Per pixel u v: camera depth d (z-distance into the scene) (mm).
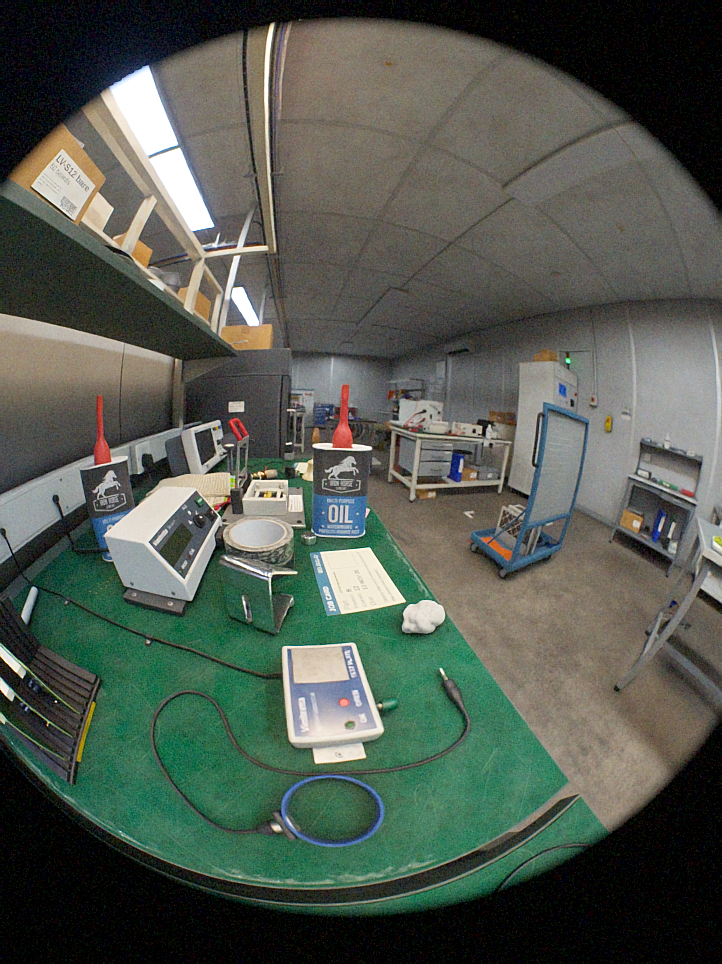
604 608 759
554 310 2318
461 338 5146
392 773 72
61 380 231
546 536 1559
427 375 7030
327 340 7223
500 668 684
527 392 2713
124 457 294
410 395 8023
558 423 1090
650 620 415
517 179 488
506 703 118
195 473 663
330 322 5364
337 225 1663
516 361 3557
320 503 451
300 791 52
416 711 135
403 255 2203
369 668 192
